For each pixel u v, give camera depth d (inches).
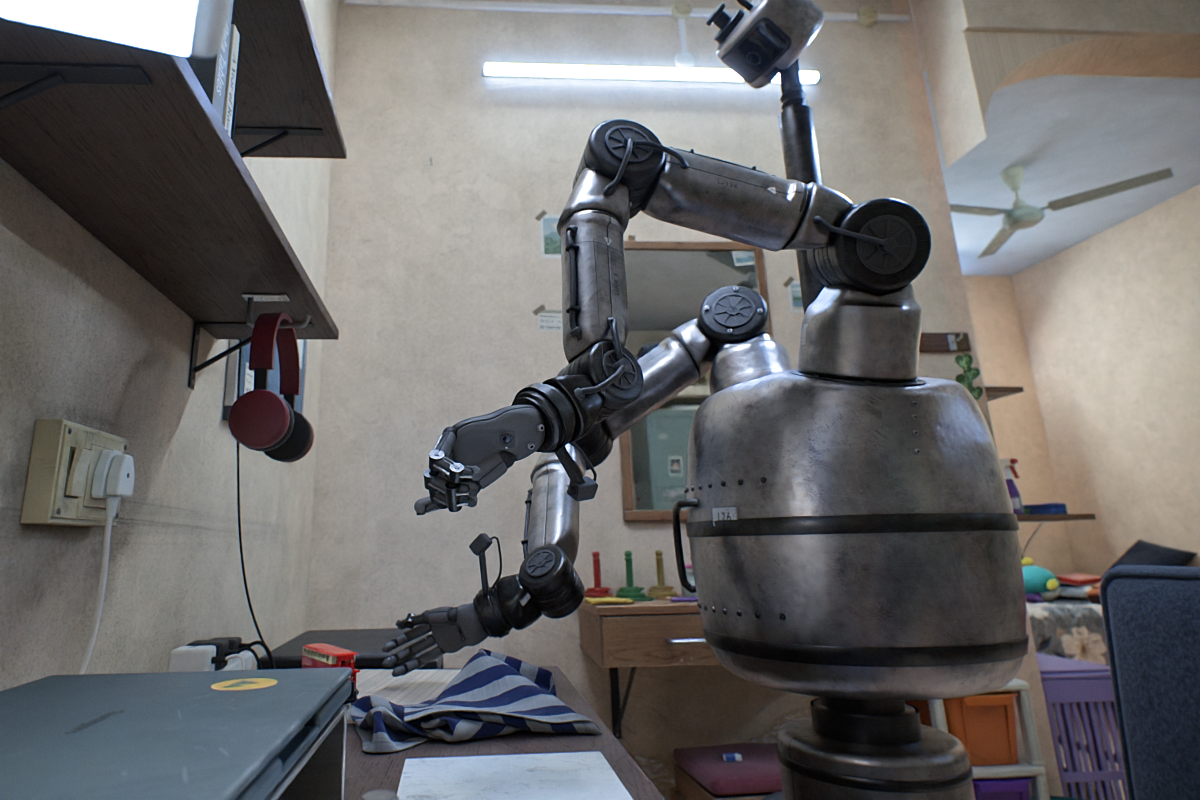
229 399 49.02
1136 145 142.46
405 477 80.47
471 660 33.07
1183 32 92.39
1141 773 20.74
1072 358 191.95
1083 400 188.55
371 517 79.11
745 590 33.56
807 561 31.64
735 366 43.62
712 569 35.85
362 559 77.90
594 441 44.80
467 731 27.13
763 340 44.22
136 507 35.76
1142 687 20.86
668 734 75.21
